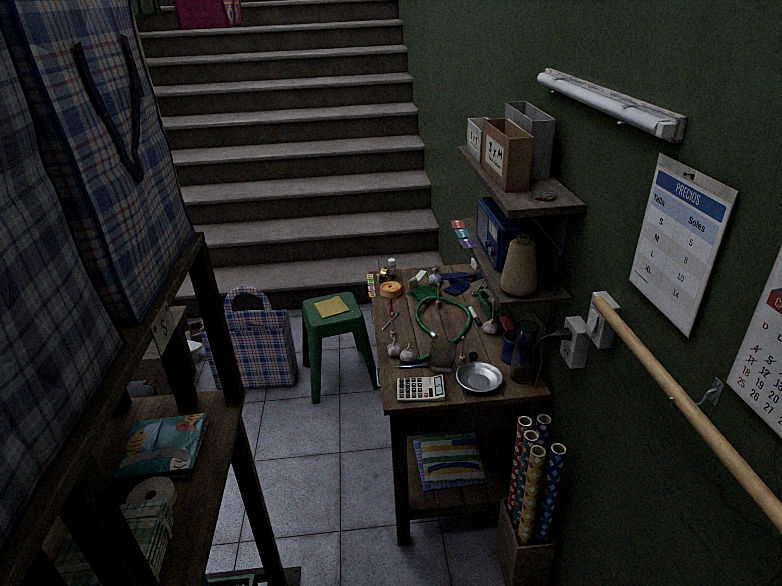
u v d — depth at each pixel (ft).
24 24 1.828
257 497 4.800
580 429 4.580
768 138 2.258
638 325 3.462
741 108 2.398
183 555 3.018
